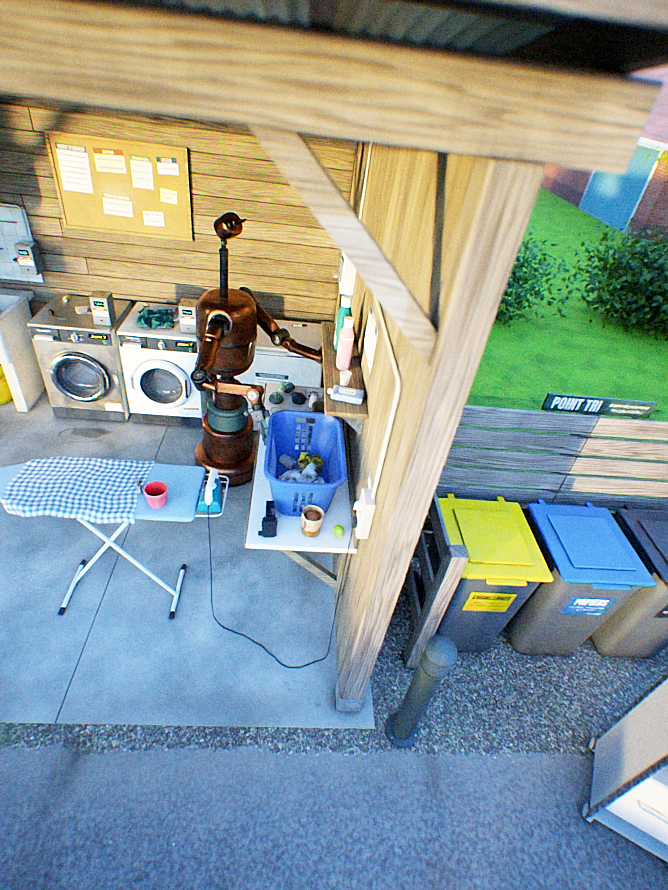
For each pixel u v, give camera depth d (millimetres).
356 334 2829
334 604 2981
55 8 841
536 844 2224
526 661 2922
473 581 2414
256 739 2427
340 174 3614
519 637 2898
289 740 2441
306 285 4132
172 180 3595
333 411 2210
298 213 3774
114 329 3779
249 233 3856
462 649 2900
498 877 2116
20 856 1993
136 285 4089
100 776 2235
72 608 2848
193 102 930
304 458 2665
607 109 956
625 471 2857
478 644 2862
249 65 897
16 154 3475
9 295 3968
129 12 847
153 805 2174
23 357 4054
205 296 3015
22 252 3757
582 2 556
